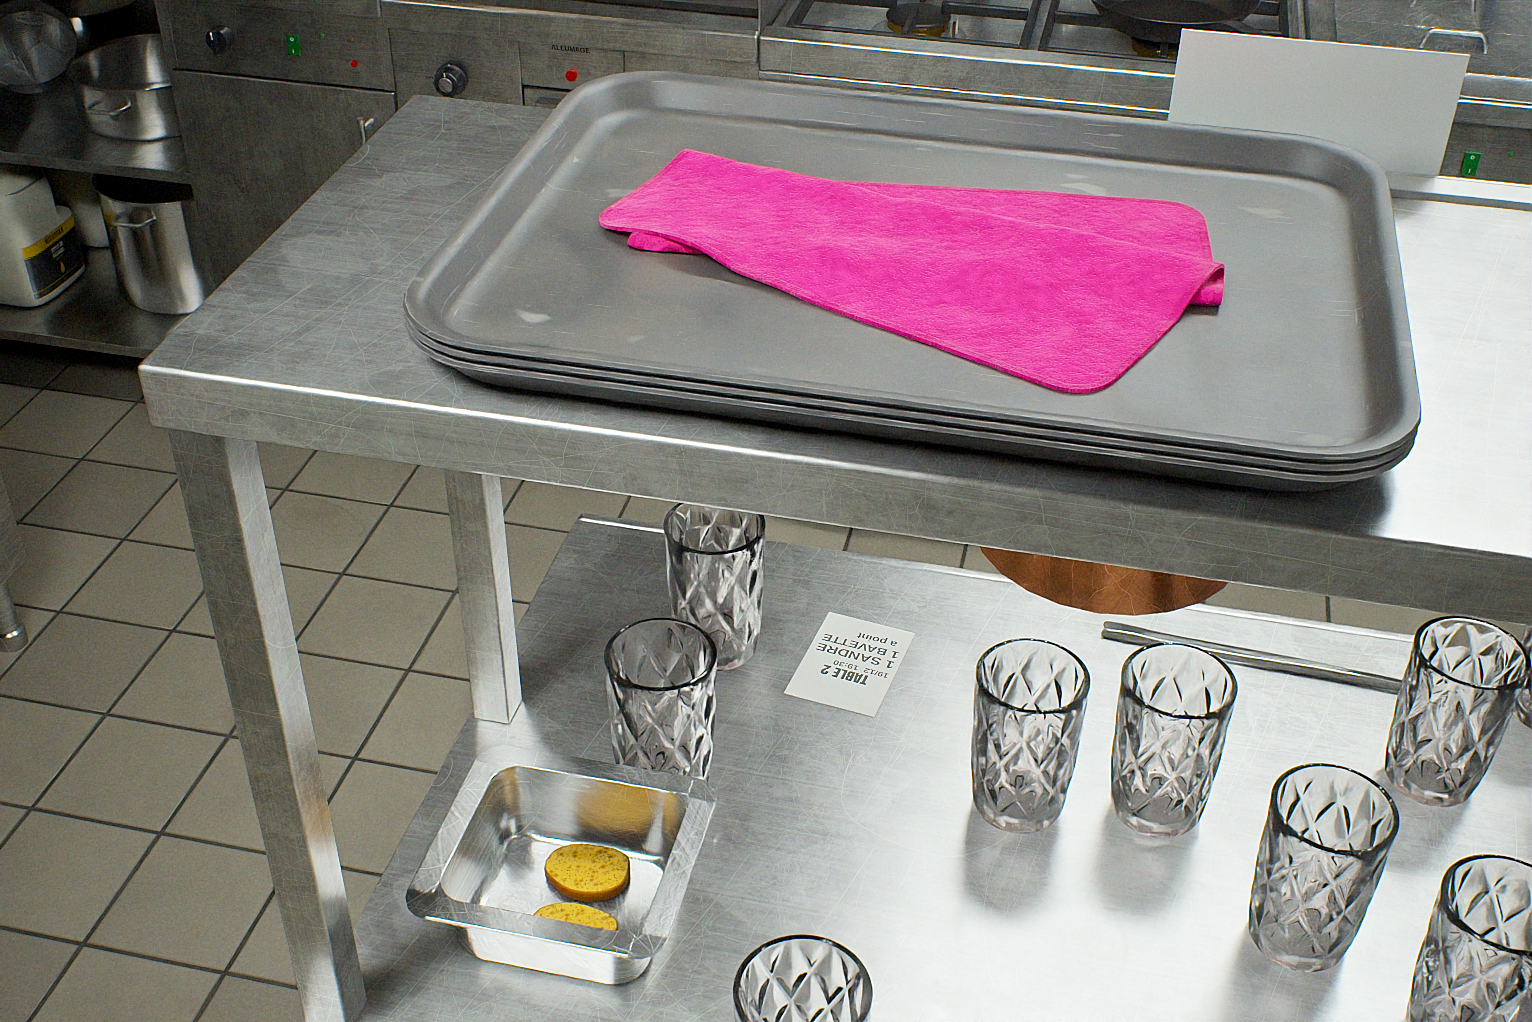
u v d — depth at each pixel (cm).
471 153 100.4
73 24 328.3
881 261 85.3
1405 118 97.1
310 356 81.7
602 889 118.6
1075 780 129.6
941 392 77.0
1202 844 124.4
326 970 106.4
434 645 279.0
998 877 121.7
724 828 125.2
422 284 80.8
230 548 87.0
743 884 120.9
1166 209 91.7
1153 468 73.5
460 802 118.0
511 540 302.1
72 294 338.6
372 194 95.9
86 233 352.4
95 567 294.6
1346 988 114.2
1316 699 137.2
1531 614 71.4
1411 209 95.8
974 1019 111.8
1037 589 89.7
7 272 329.2
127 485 314.3
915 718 134.9
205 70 281.6
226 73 282.0
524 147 93.3
